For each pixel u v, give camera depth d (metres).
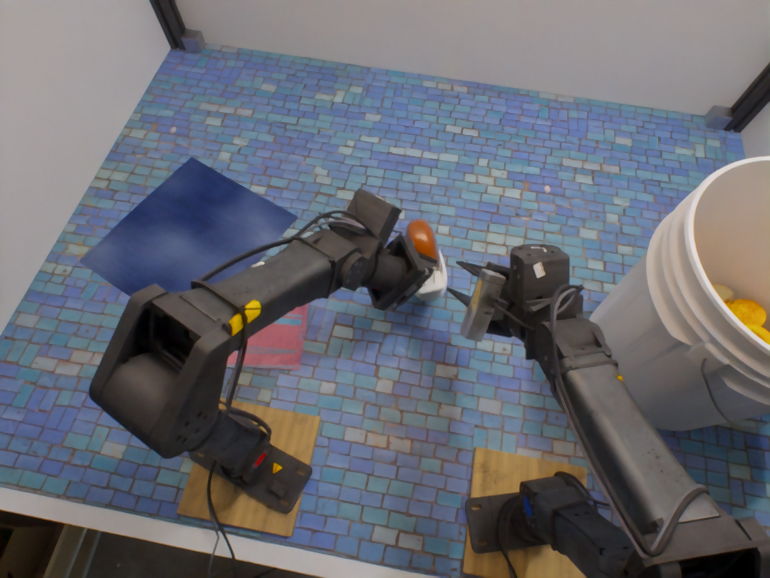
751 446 0.779
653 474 0.365
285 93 1.114
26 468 0.737
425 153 1.042
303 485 0.717
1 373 0.802
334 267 0.524
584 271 0.919
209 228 0.940
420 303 0.880
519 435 0.778
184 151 1.028
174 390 0.364
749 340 0.485
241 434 0.561
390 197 0.987
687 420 0.706
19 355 0.817
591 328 0.494
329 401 0.795
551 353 0.497
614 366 0.456
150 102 1.090
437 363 0.829
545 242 0.947
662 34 0.963
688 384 0.616
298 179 1.002
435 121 1.086
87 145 0.956
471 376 0.820
